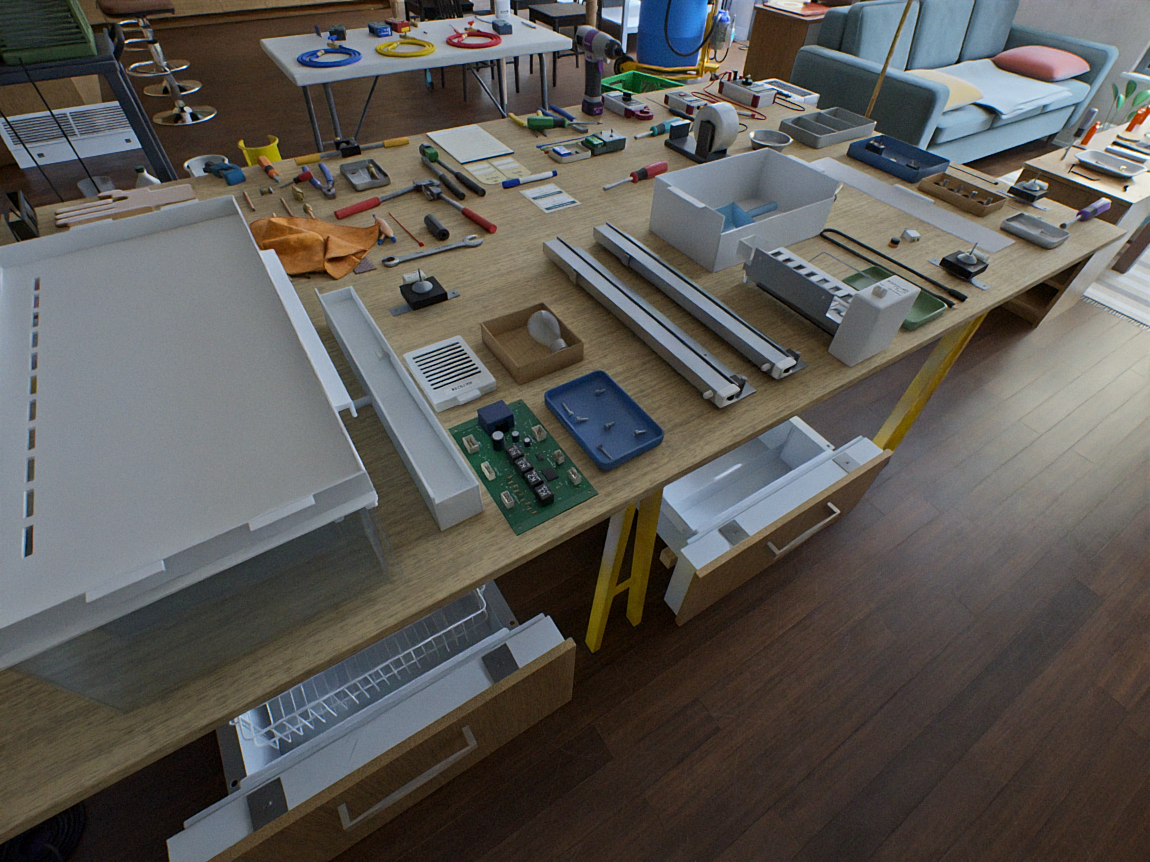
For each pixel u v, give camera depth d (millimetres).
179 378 517
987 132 3038
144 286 618
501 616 1116
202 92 3982
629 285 956
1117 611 1426
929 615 1406
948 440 1827
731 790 1134
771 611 1402
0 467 443
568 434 715
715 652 1327
